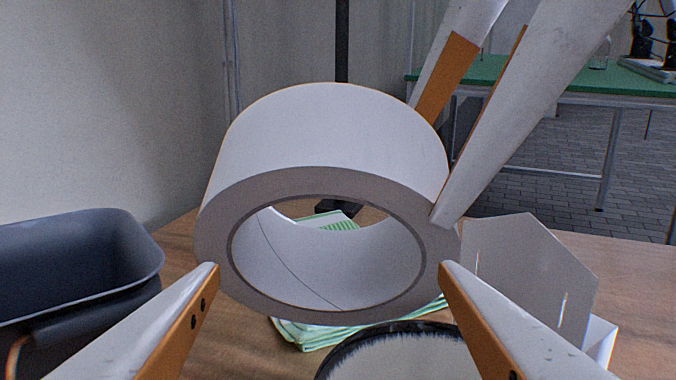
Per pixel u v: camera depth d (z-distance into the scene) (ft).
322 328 1.337
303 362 1.297
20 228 1.031
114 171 2.000
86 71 1.800
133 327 0.328
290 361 1.300
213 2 2.459
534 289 0.855
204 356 1.312
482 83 5.353
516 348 0.305
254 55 2.900
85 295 1.112
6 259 1.000
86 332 0.780
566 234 2.102
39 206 1.692
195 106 2.443
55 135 1.714
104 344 0.303
